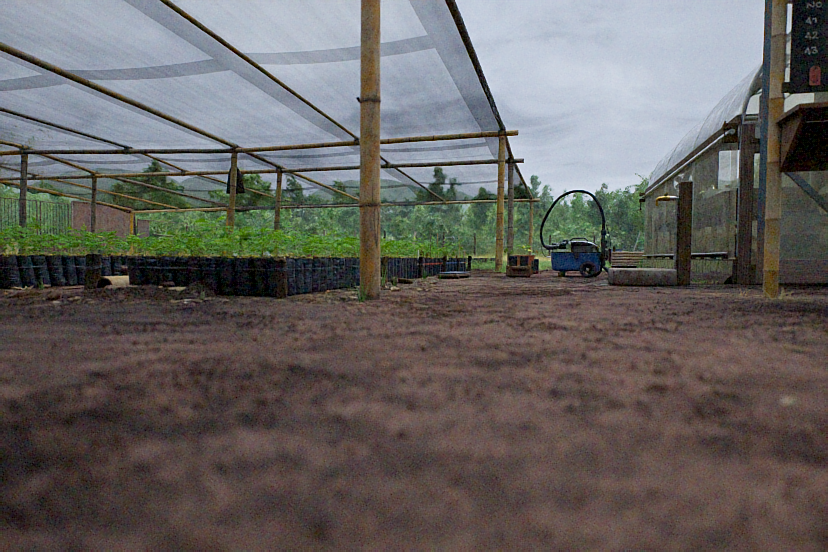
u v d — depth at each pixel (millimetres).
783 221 4378
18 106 6738
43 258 3166
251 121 7200
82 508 412
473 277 5207
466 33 4533
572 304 2273
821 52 2652
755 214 5987
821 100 4581
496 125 7480
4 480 462
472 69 5457
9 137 8300
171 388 788
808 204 4760
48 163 10163
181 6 4221
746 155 4151
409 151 8857
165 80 5747
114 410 671
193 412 664
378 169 2421
